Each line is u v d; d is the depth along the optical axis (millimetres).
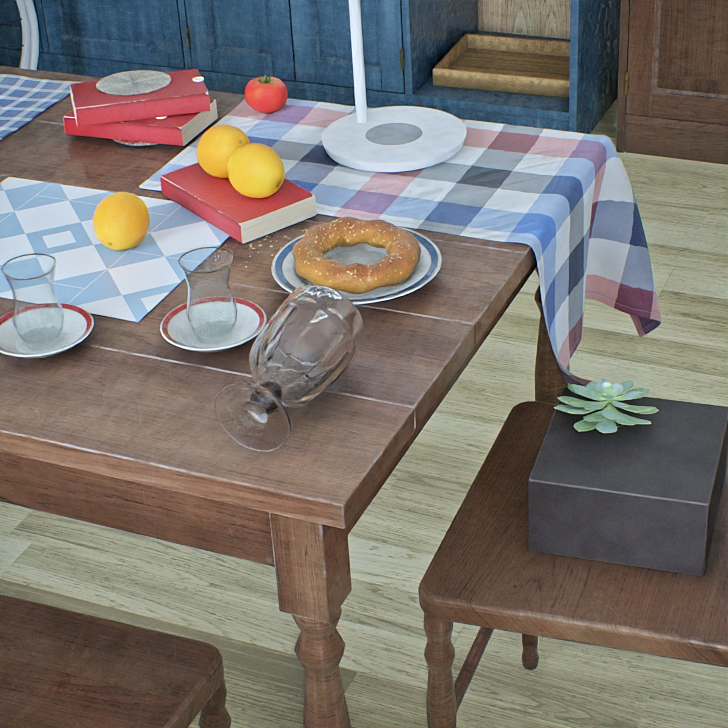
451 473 2750
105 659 1718
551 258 1900
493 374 3016
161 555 2598
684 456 1809
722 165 3749
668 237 3454
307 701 1615
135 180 2047
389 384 1597
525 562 1821
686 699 2254
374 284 1712
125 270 1832
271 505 1464
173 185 1961
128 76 2203
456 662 2344
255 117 2199
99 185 2040
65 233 1922
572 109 3801
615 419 1830
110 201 1844
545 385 2222
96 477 1584
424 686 2305
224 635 2422
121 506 1590
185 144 2119
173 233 1907
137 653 1723
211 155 1930
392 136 2075
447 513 2654
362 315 1719
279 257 1799
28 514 2713
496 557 1831
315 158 2070
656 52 3679
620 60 3720
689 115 3720
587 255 2051
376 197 1965
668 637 1703
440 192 1967
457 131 2078
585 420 1849
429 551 2570
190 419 1561
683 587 1769
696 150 3763
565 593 1771
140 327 1722
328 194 1977
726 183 3666
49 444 1544
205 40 4122
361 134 2088
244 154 1884
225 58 4125
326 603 1518
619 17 4015
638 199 3620
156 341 1694
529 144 2076
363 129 2102
